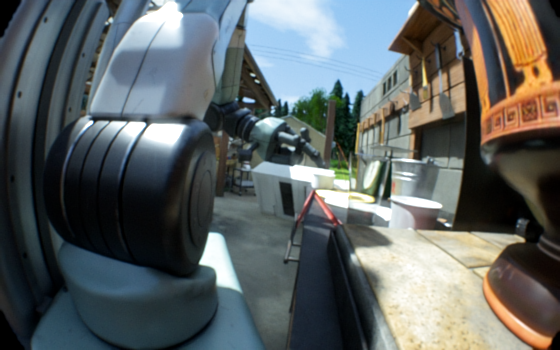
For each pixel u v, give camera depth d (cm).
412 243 19.0
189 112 12.4
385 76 150.5
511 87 5.4
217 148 446.0
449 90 57.1
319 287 17.5
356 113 4634.3
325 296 16.1
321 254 25.1
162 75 11.0
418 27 64.8
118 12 17.8
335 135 4320.6
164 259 9.0
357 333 8.7
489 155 8.6
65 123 11.9
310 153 36.8
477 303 7.5
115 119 10.3
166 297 9.0
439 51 55.8
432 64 67.3
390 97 139.3
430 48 67.0
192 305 10.6
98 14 11.2
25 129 6.6
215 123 41.9
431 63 68.0
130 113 10.1
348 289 13.0
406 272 12.8
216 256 24.9
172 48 11.2
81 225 7.7
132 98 10.3
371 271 13.1
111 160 8.2
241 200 387.5
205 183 13.8
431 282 11.0
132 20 19.5
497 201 22.8
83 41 11.1
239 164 507.7
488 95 7.9
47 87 8.1
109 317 7.1
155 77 10.8
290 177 260.3
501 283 6.7
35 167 8.2
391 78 142.5
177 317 9.5
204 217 14.2
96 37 13.3
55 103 10.0
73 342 5.4
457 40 44.0
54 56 7.6
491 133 7.9
